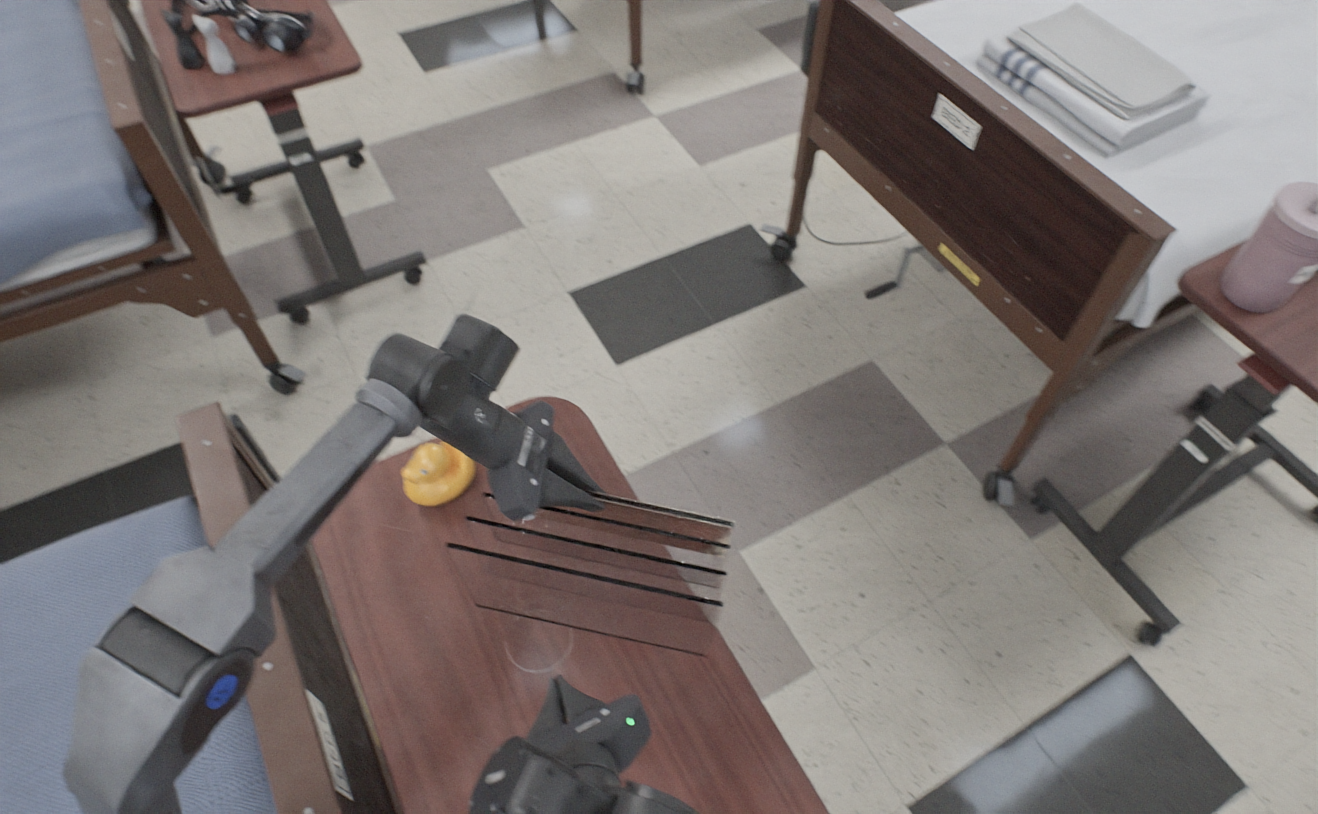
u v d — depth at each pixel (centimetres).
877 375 220.1
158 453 201.1
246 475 109.0
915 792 159.7
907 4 332.7
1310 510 196.7
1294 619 182.1
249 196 252.0
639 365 220.4
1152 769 163.0
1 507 191.6
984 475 202.5
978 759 163.5
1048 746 165.2
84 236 158.6
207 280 179.6
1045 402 169.3
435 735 88.0
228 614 54.7
